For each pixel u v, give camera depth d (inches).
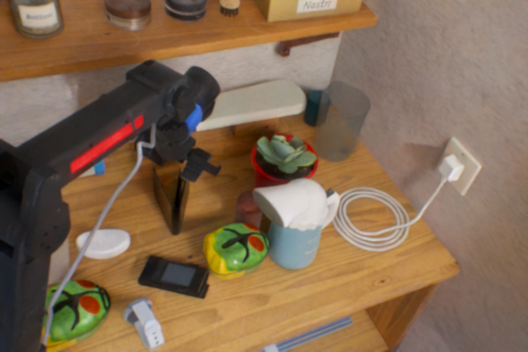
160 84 29.03
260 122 49.99
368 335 57.06
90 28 35.82
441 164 41.62
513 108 36.08
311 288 41.13
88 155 25.58
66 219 25.30
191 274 38.91
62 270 39.61
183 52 36.12
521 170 36.69
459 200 42.73
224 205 45.49
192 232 43.25
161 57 35.68
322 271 42.28
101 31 35.76
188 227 43.53
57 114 45.20
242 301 39.69
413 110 45.15
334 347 55.68
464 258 43.88
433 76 42.09
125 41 35.38
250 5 40.27
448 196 43.77
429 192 45.80
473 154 40.21
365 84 50.56
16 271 25.51
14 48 33.44
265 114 47.67
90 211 43.46
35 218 23.44
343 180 49.14
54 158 23.92
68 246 41.00
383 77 47.82
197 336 37.52
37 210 23.25
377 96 49.28
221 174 47.81
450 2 38.90
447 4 39.19
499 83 36.62
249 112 47.26
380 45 47.18
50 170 23.14
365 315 58.56
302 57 52.19
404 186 48.77
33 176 22.93
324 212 38.94
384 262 43.60
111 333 36.99
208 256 38.94
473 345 45.64
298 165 43.57
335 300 40.71
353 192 47.99
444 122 42.16
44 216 23.80
